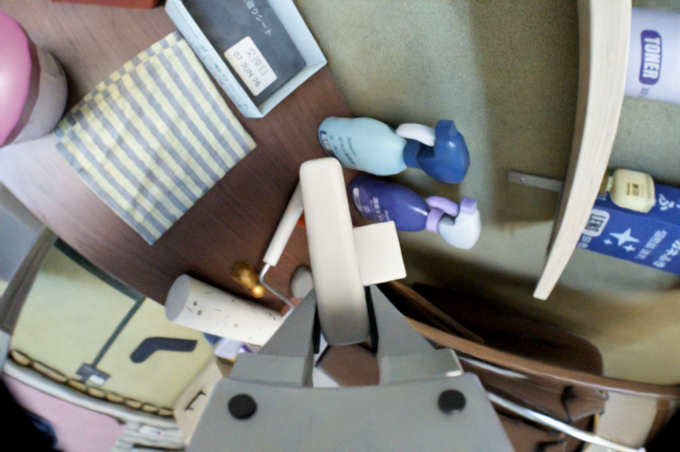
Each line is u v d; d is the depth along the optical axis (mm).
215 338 954
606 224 176
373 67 332
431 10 221
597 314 379
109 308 692
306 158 378
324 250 90
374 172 363
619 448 172
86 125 172
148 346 806
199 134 260
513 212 364
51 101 117
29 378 333
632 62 82
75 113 161
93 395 569
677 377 251
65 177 165
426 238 648
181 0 208
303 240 403
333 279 86
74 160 169
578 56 159
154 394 817
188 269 277
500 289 599
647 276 230
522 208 344
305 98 355
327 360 683
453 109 303
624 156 180
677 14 54
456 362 59
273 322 323
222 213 301
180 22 203
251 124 307
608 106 82
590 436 237
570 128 211
